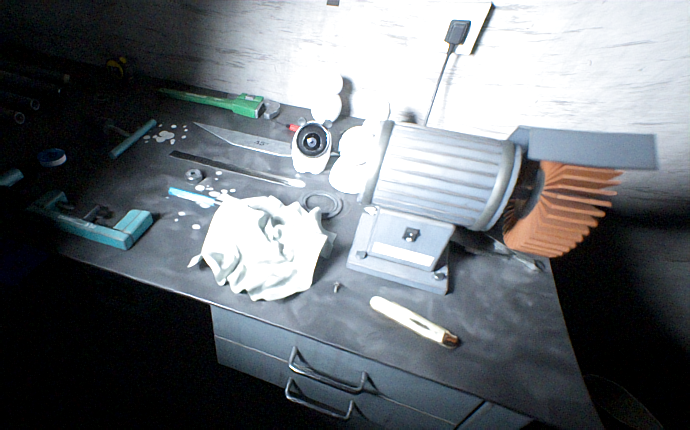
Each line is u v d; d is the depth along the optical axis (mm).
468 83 912
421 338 558
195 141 929
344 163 775
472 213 508
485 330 572
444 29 831
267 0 946
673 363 1261
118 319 1343
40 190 778
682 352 1227
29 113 997
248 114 1017
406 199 528
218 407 1137
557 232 475
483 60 873
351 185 780
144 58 1176
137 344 1276
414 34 884
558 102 883
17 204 746
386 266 632
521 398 503
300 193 795
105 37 1178
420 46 895
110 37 1171
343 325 570
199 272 635
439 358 537
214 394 1164
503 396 503
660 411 1281
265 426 1103
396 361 532
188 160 869
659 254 1050
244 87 1119
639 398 1306
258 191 797
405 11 862
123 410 1302
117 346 1270
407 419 681
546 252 503
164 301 1400
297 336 631
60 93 1068
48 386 1356
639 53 815
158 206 753
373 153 517
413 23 871
